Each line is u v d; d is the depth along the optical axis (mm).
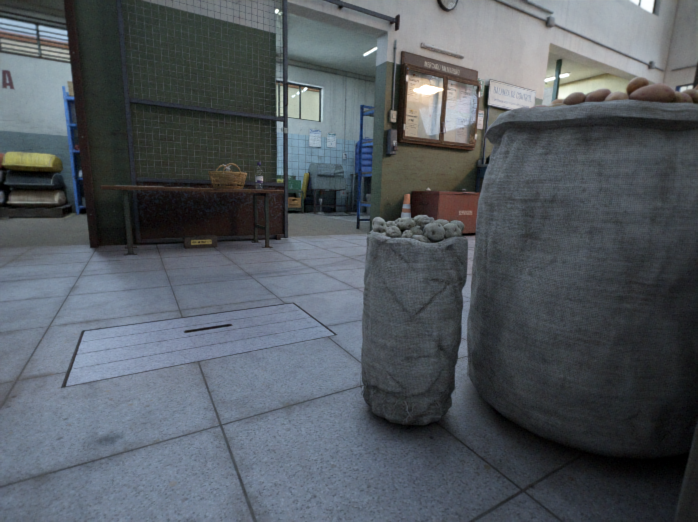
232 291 1697
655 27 6249
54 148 5676
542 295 644
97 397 824
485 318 768
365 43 6332
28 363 969
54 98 5571
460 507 562
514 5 4554
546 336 645
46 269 2021
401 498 576
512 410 727
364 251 2939
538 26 4832
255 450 672
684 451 631
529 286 660
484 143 4683
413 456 668
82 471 611
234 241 3281
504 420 783
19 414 756
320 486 594
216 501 560
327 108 7776
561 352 638
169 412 777
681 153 537
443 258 655
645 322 575
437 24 4038
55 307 1410
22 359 990
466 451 685
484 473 632
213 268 2166
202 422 747
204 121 3060
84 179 2646
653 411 598
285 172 3407
